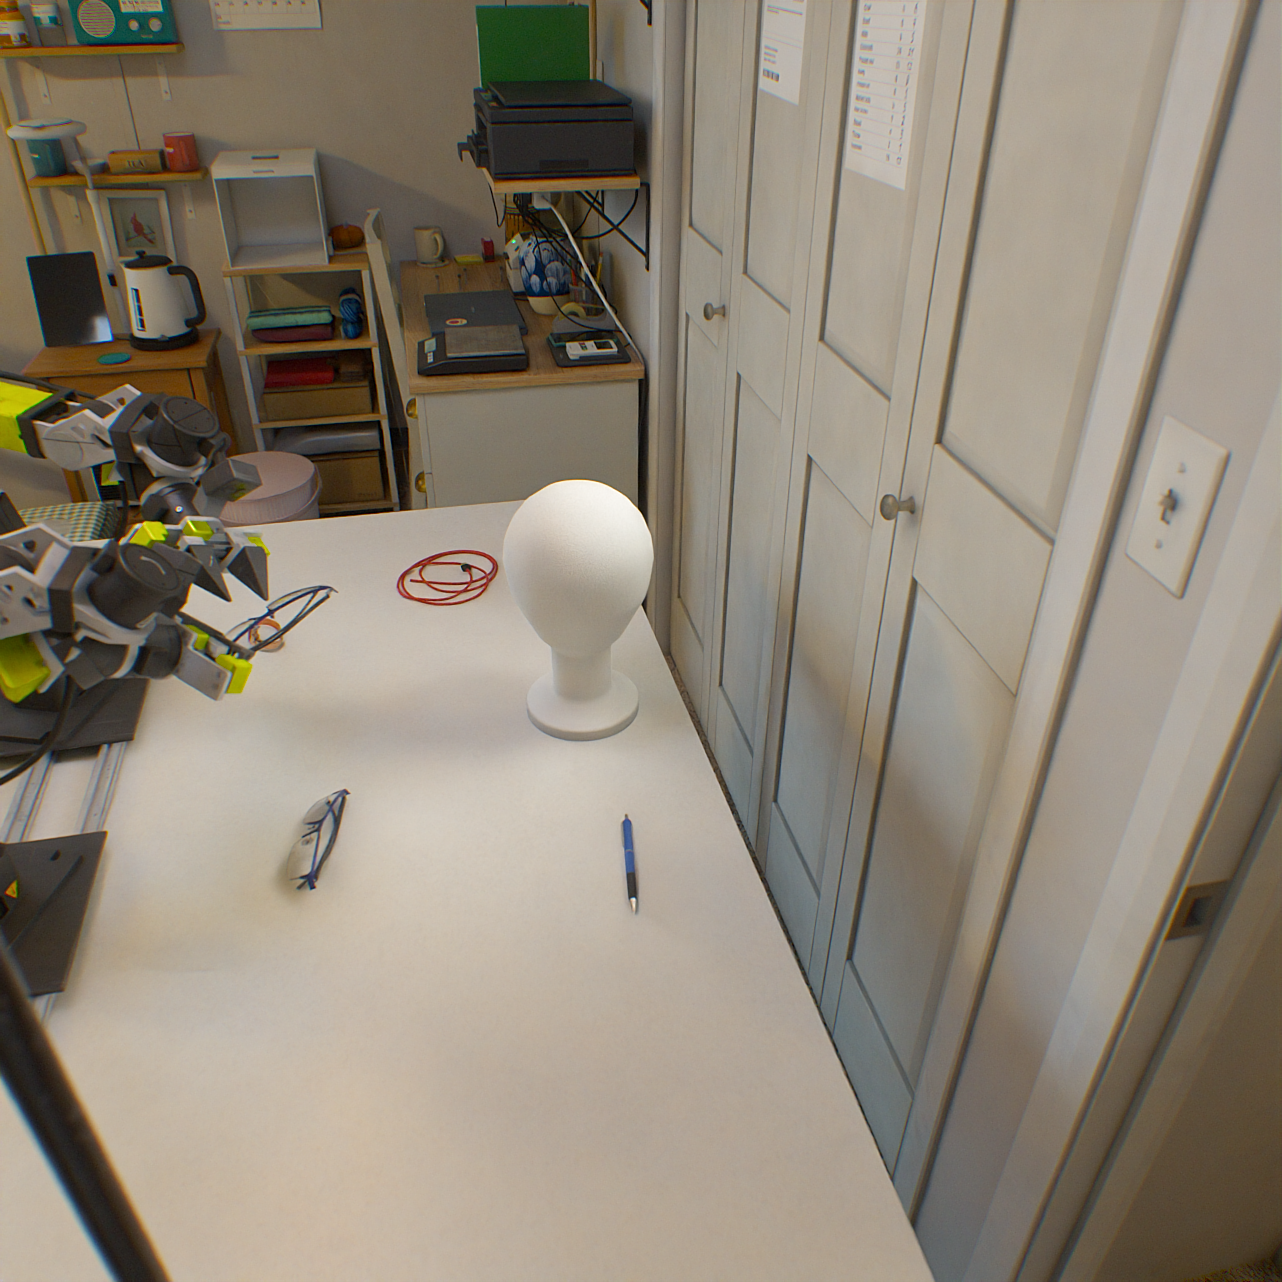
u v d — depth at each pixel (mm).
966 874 1215
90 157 2879
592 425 2418
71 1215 780
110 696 1282
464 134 3047
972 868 1203
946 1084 1203
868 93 1228
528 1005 943
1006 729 1094
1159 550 756
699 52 1876
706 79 1852
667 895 1055
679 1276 749
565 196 3193
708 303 1888
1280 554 640
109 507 2816
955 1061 1177
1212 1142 1216
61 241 2976
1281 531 636
